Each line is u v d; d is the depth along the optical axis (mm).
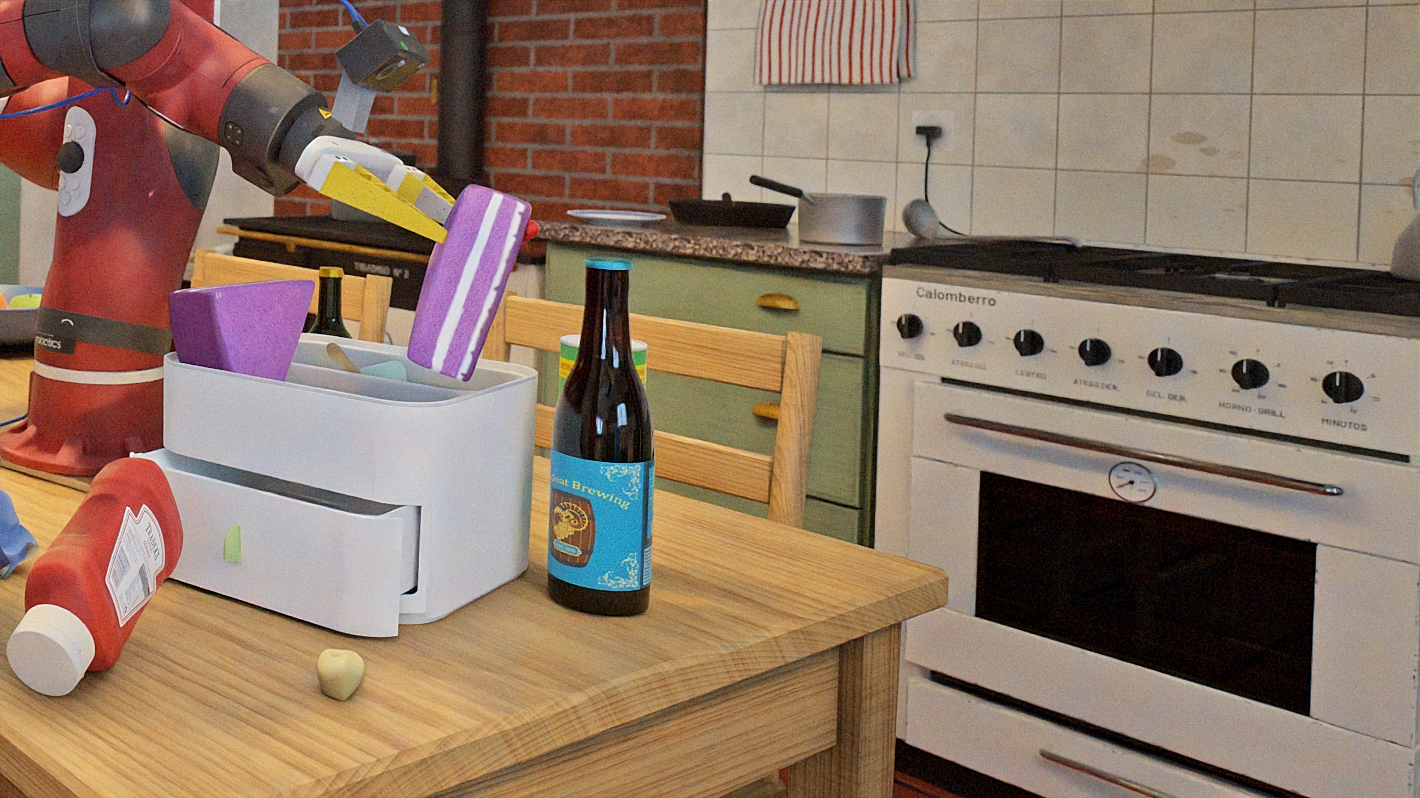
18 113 1139
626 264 986
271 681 848
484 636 931
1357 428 1830
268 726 786
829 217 2540
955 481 2215
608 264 985
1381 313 1827
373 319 1816
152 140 1357
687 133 3290
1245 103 2405
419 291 3270
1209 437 1935
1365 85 2271
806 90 3066
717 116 3246
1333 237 2304
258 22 4680
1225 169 2428
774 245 2485
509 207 972
